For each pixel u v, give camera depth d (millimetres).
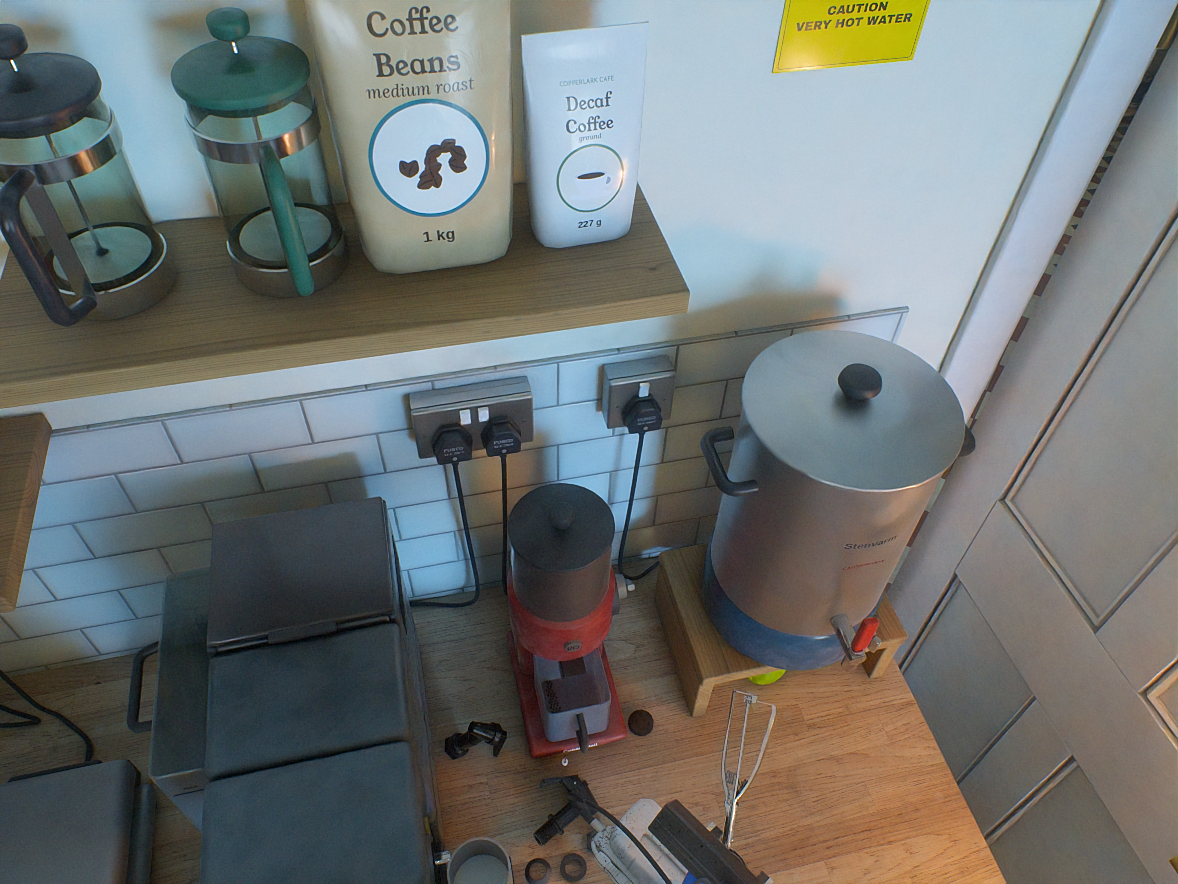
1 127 620
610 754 1265
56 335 743
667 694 1327
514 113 852
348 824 835
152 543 1175
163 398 1009
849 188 1012
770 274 1082
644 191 951
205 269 804
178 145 800
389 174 727
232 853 816
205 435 1055
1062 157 1025
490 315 772
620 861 841
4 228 624
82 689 1310
